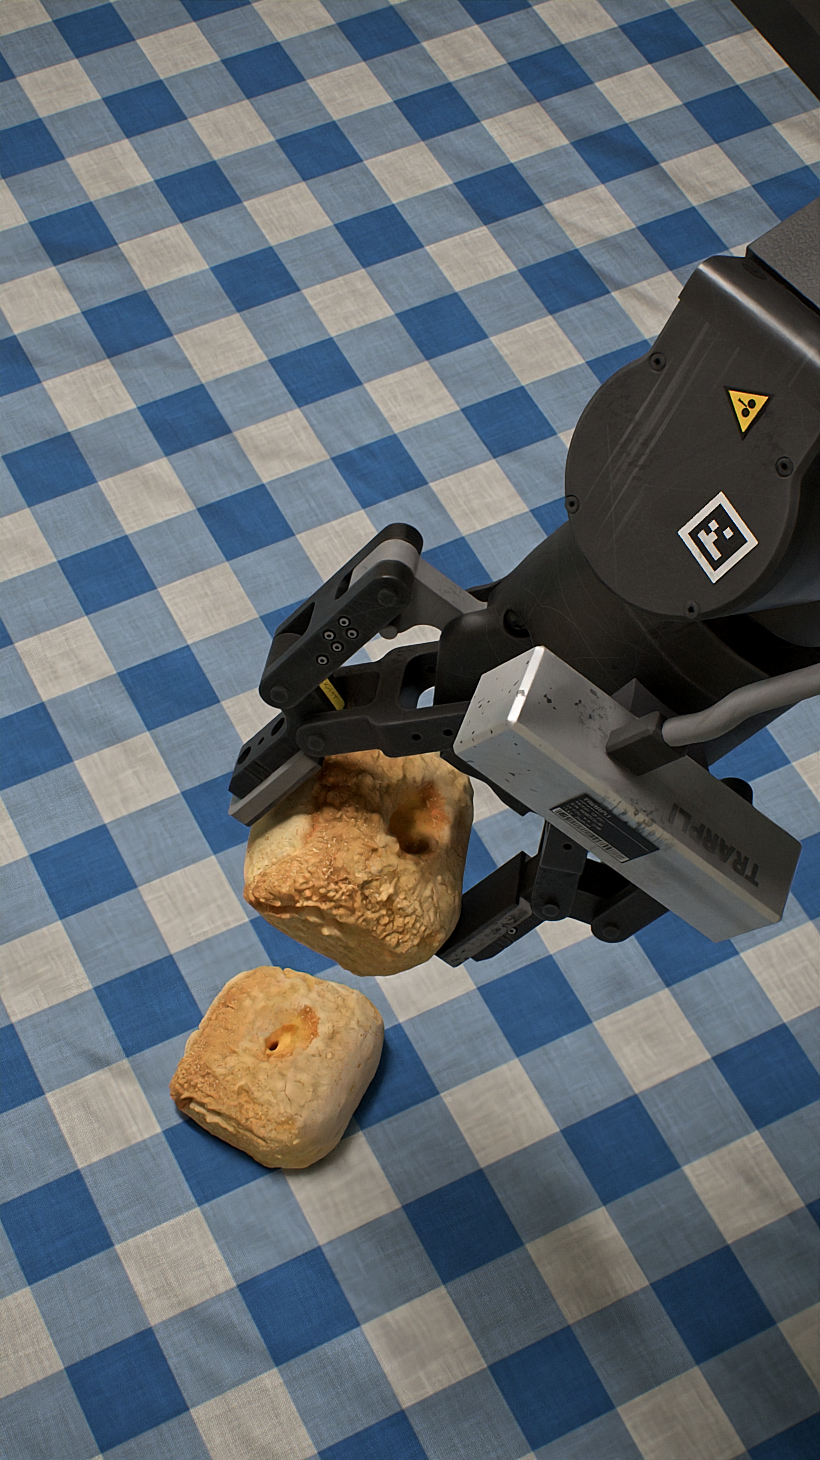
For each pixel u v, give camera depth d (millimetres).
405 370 1072
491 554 1013
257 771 643
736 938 908
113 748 951
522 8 1218
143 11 1210
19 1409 798
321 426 1052
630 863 553
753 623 574
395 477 1036
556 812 545
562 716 531
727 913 557
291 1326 816
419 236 1121
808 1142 860
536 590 581
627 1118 864
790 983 897
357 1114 862
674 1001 892
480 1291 825
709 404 481
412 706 629
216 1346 812
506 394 1065
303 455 1042
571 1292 826
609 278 1108
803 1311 824
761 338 472
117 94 1174
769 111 1177
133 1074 870
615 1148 857
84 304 1091
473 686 605
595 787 532
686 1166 854
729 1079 874
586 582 567
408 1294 824
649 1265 832
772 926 911
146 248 1113
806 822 939
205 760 949
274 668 611
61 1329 814
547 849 633
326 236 1120
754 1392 807
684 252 1119
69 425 1049
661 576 493
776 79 1191
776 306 473
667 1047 881
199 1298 821
